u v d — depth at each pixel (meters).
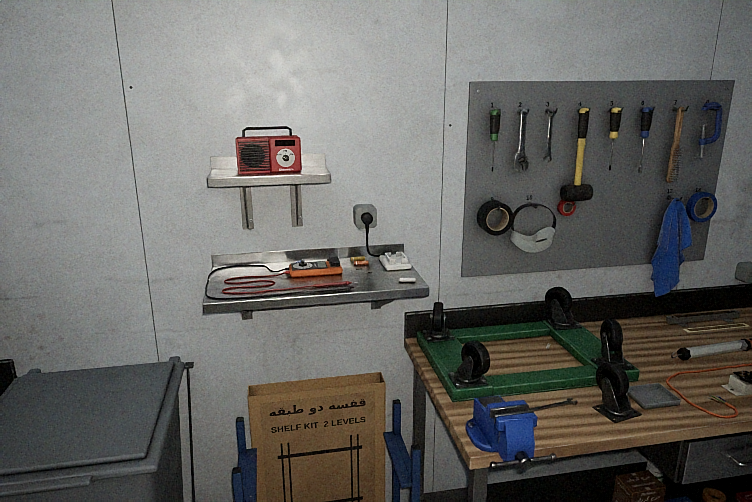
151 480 1.408
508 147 1.928
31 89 1.616
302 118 1.784
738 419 1.568
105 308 1.836
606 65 1.927
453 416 1.587
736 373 1.718
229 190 1.805
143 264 1.819
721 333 2.090
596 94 1.934
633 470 2.381
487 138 1.905
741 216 2.211
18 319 1.793
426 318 2.048
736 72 2.028
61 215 1.729
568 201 2.008
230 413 2.031
